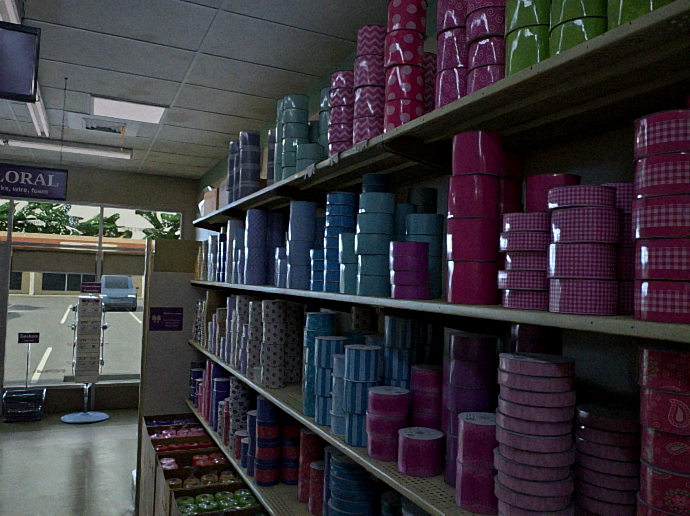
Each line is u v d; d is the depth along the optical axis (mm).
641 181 882
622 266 1078
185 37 3137
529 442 1079
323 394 1989
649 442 883
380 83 1813
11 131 5425
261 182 3706
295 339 2801
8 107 4610
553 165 1623
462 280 1309
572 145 1561
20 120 5009
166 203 7671
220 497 2756
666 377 852
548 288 1126
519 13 1142
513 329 1371
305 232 2365
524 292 1135
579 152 1537
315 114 3779
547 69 1036
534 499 1077
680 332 777
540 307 1125
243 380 2871
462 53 1365
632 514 1118
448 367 1582
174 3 2740
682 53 987
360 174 2261
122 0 2723
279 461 2704
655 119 859
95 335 6746
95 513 4139
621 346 1386
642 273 873
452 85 1366
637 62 1001
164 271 4466
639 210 877
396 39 1624
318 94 3744
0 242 6799
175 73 3712
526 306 1132
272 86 3905
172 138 5514
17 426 6321
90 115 4716
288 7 2744
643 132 880
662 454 859
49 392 7014
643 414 889
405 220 1858
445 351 2064
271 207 3437
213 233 6676
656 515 855
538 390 1083
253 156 3214
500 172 1331
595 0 1002
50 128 5266
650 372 875
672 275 831
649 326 821
